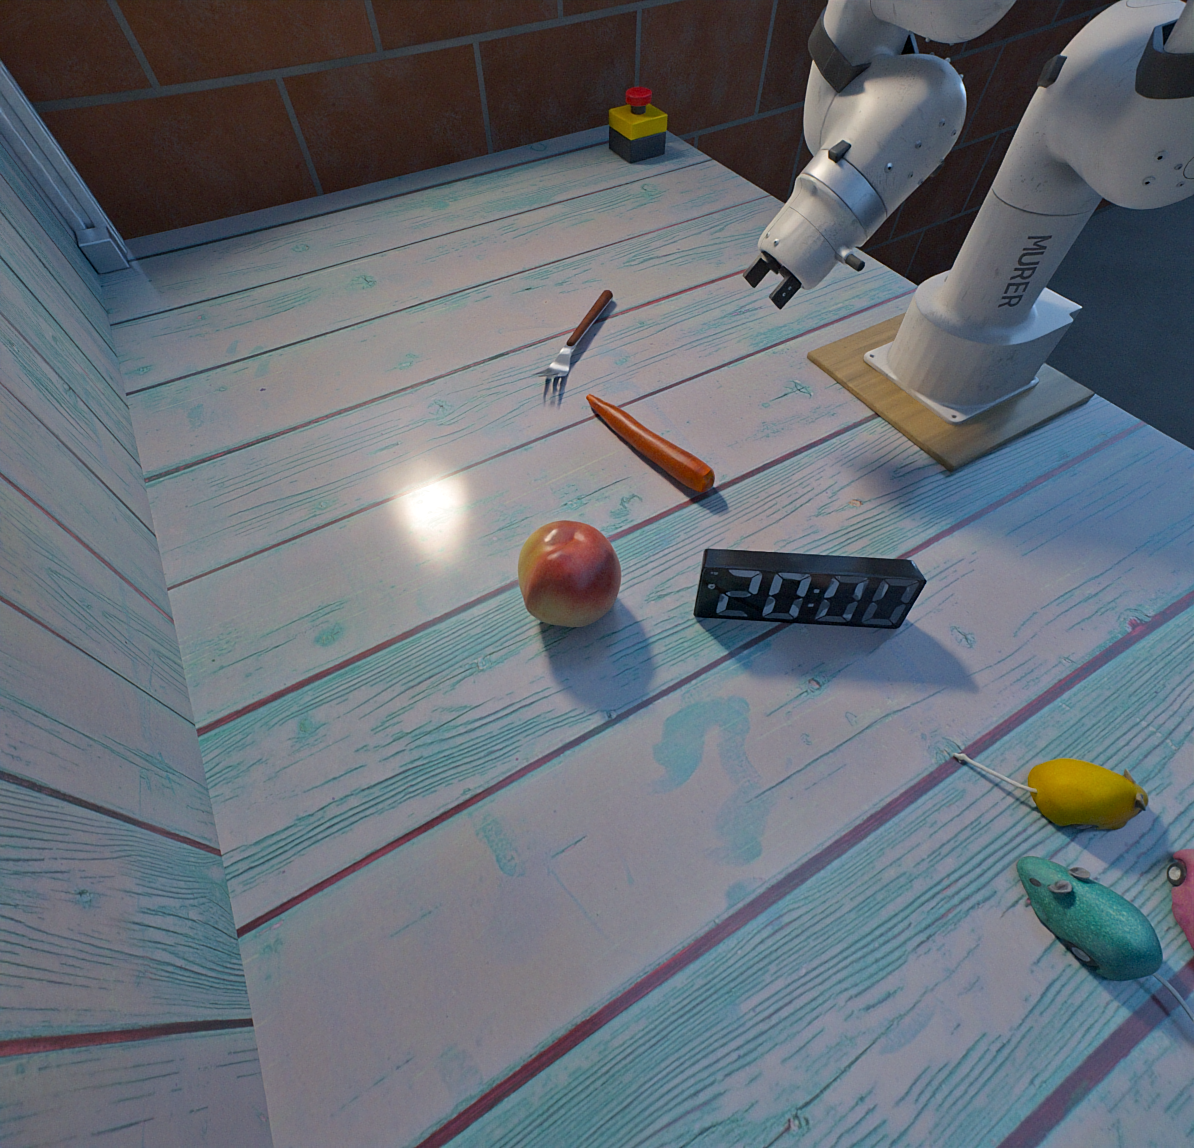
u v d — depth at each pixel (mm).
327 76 926
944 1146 316
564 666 472
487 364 685
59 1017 233
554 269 798
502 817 409
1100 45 425
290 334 724
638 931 370
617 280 781
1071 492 567
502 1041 340
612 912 376
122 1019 260
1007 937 366
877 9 437
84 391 551
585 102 1135
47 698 305
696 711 450
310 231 863
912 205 1801
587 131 1050
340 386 667
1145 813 406
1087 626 486
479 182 945
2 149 685
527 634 488
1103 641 478
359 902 381
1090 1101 326
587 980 356
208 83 870
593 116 1160
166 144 891
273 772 428
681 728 442
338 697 459
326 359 695
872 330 700
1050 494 566
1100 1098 327
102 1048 245
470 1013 348
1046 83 456
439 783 422
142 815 335
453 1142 318
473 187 936
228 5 831
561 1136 318
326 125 965
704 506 562
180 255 828
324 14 881
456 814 410
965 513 554
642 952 364
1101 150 408
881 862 390
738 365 679
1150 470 581
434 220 878
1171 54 352
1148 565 519
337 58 918
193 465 601
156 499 576
